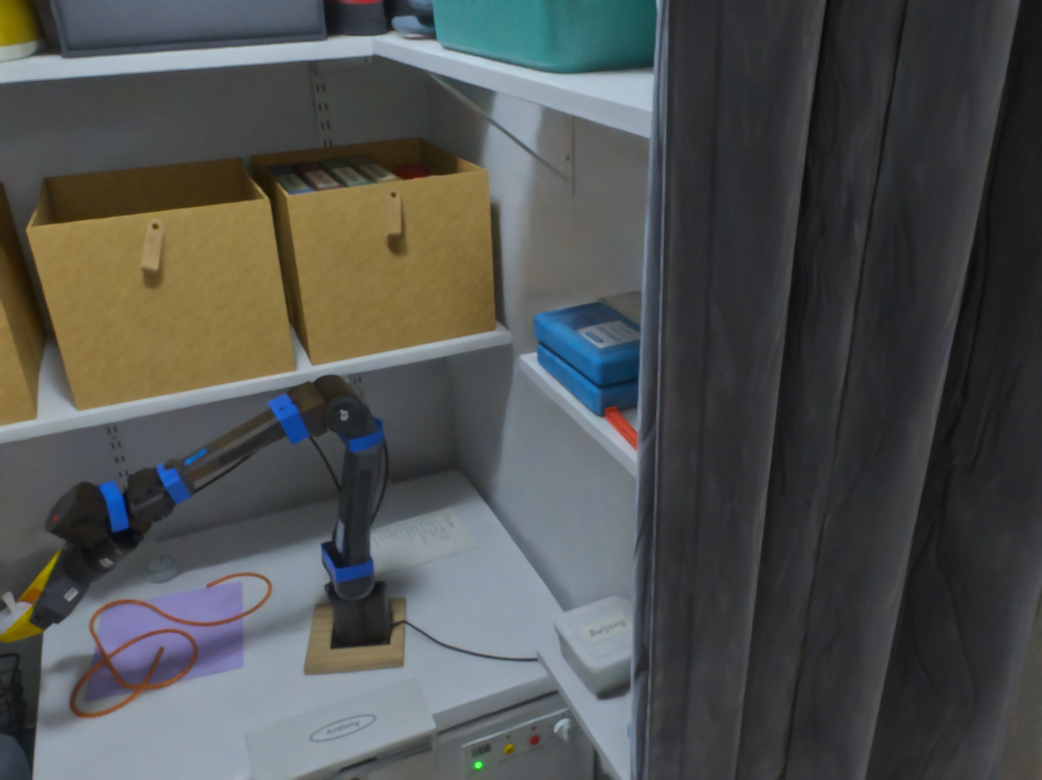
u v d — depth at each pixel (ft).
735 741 1.746
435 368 6.315
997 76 1.160
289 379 4.513
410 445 6.483
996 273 1.409
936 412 1.394
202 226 4.092
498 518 5.956
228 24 3.841
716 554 1.513
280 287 4.342
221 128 5.144
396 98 5.471
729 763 1.757
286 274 4.856
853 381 1.408
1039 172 1.314
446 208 4.547
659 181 1.426
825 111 1.264
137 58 3.694
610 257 3.738
